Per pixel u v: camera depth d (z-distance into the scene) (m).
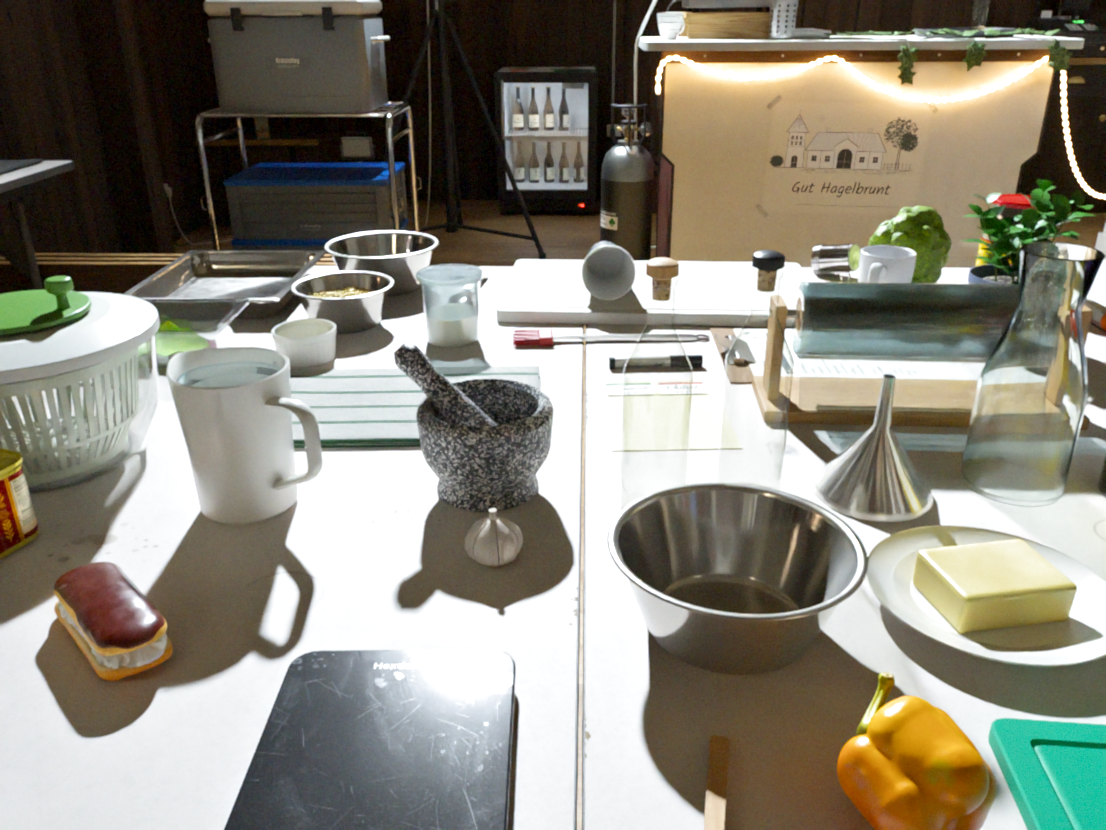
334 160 5.735
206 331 1.452
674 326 1.460
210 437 0.861
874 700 0.596
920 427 1.109
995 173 3.466
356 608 0.784
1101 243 4.349
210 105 5.666
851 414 1.110
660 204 4.012
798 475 0.999
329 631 0.756
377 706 0.649
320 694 0.660
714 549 0.816
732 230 3.588
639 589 0.695
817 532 0.771
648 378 1.259
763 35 3.414
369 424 1.108
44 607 0.788
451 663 0.690
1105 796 0.575
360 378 1.251
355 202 3.469
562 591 0.805
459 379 1.242
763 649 0.673
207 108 5.622
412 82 4.566
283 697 0.658
